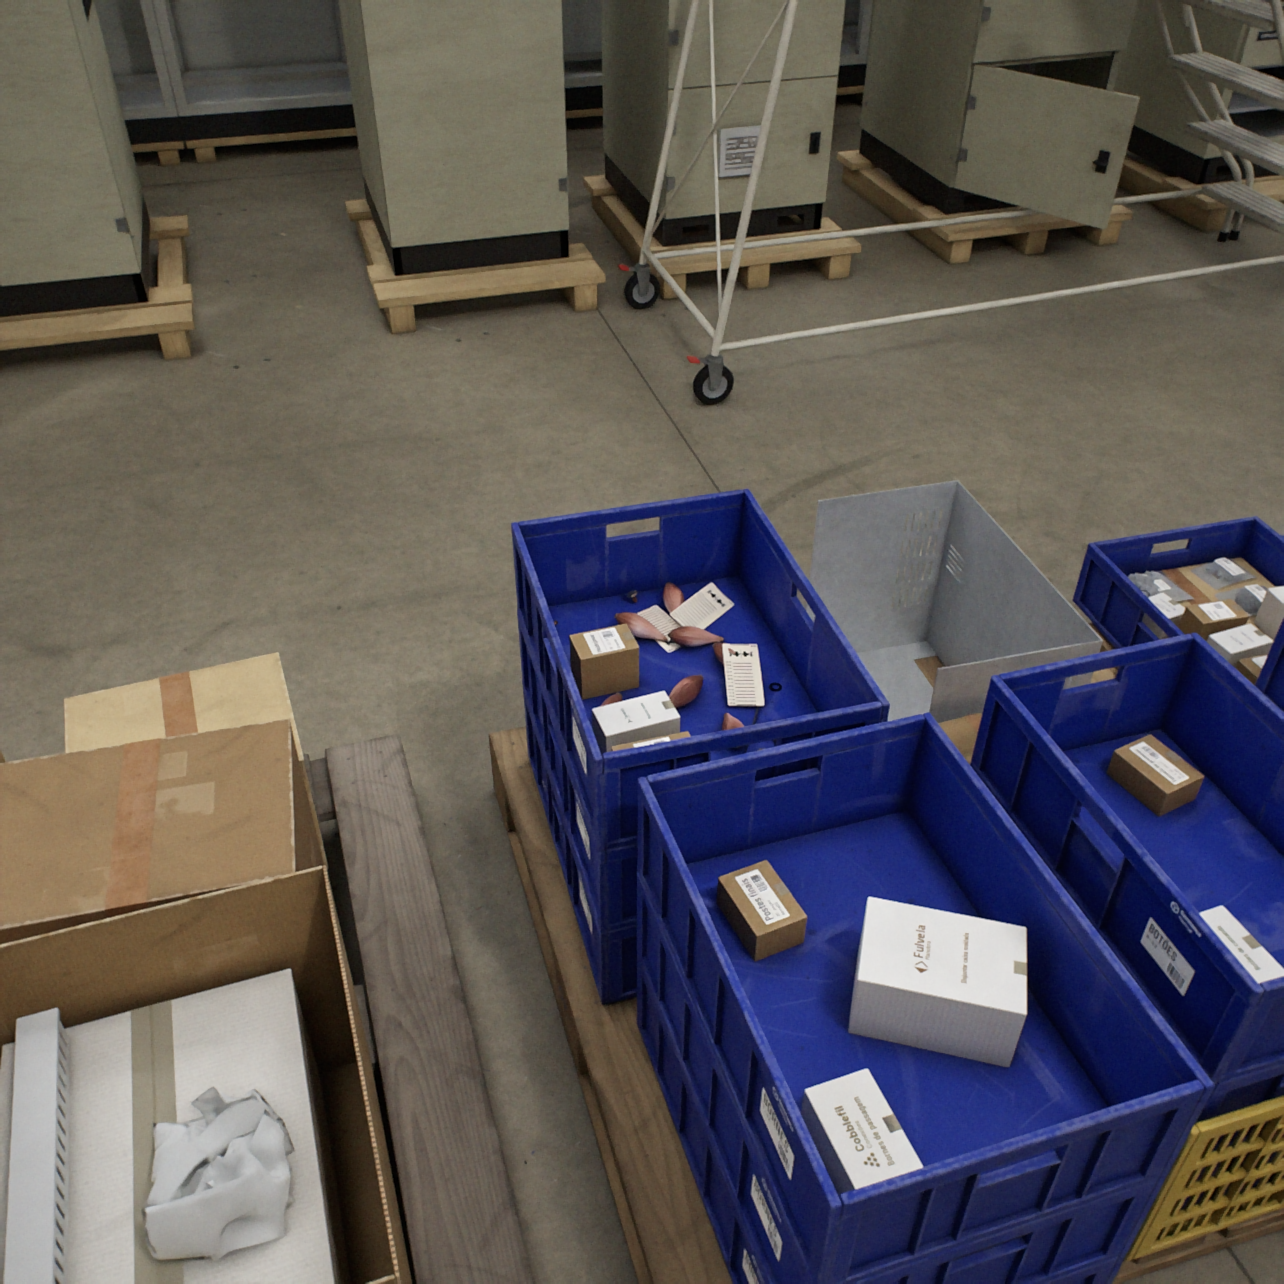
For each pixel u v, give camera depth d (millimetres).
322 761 2293
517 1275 1545
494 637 2782
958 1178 1127
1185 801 1677
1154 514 3191
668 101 4002
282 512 3188
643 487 3291
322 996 1660
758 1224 1381
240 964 1571
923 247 4640
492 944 2116
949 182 4503
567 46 5635
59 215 3685
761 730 1570
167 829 1592
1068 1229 1293
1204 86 4690
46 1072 1400
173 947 1514
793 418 3594
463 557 3031
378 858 2078
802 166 4270
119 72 5606
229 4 5570
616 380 3781
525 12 3720
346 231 4752
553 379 3785
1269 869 1593
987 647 2292
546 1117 1866
